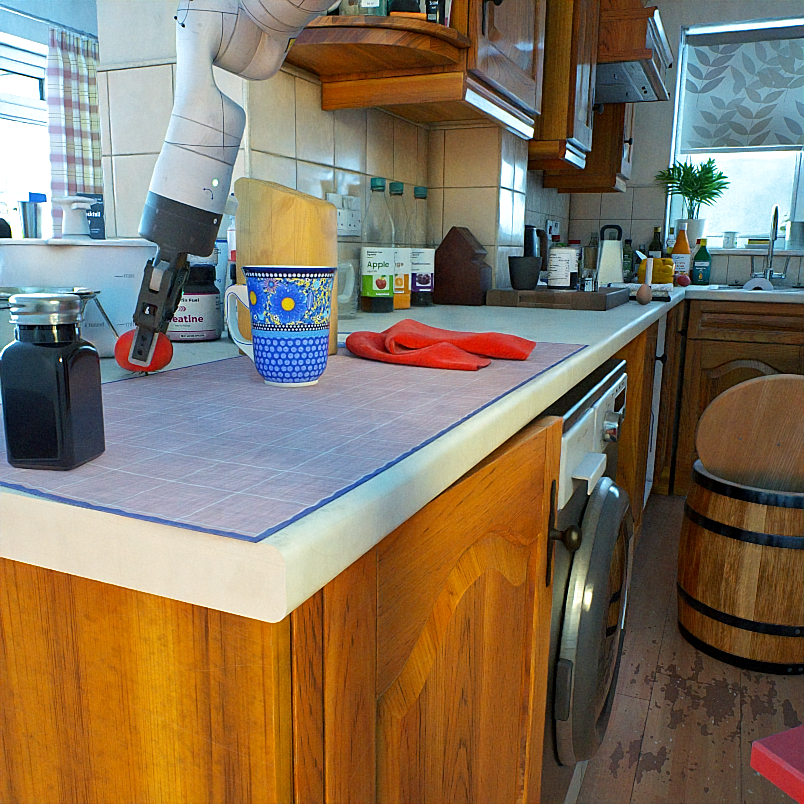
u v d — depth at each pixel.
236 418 0.611
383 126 1.789
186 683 0.419
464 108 1.760
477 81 1.451
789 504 1.827
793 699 1.814
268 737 0.402
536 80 1.774
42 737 0.479
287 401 0.682
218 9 0.680
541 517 0.815
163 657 0.423
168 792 0.441
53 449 0.453
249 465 0.478
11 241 0.876
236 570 0.364
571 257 1.888
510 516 0.719
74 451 0.457
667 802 1.466
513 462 0.710
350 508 0.415
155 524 0.380
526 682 0.851
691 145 3.645
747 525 1.872
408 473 0.486
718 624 1.957
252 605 0.364
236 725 0.410
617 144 3.105
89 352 0.469
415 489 0.496
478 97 1.462
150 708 0.434
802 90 3.419
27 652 0.470
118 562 0.395
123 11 1.374
